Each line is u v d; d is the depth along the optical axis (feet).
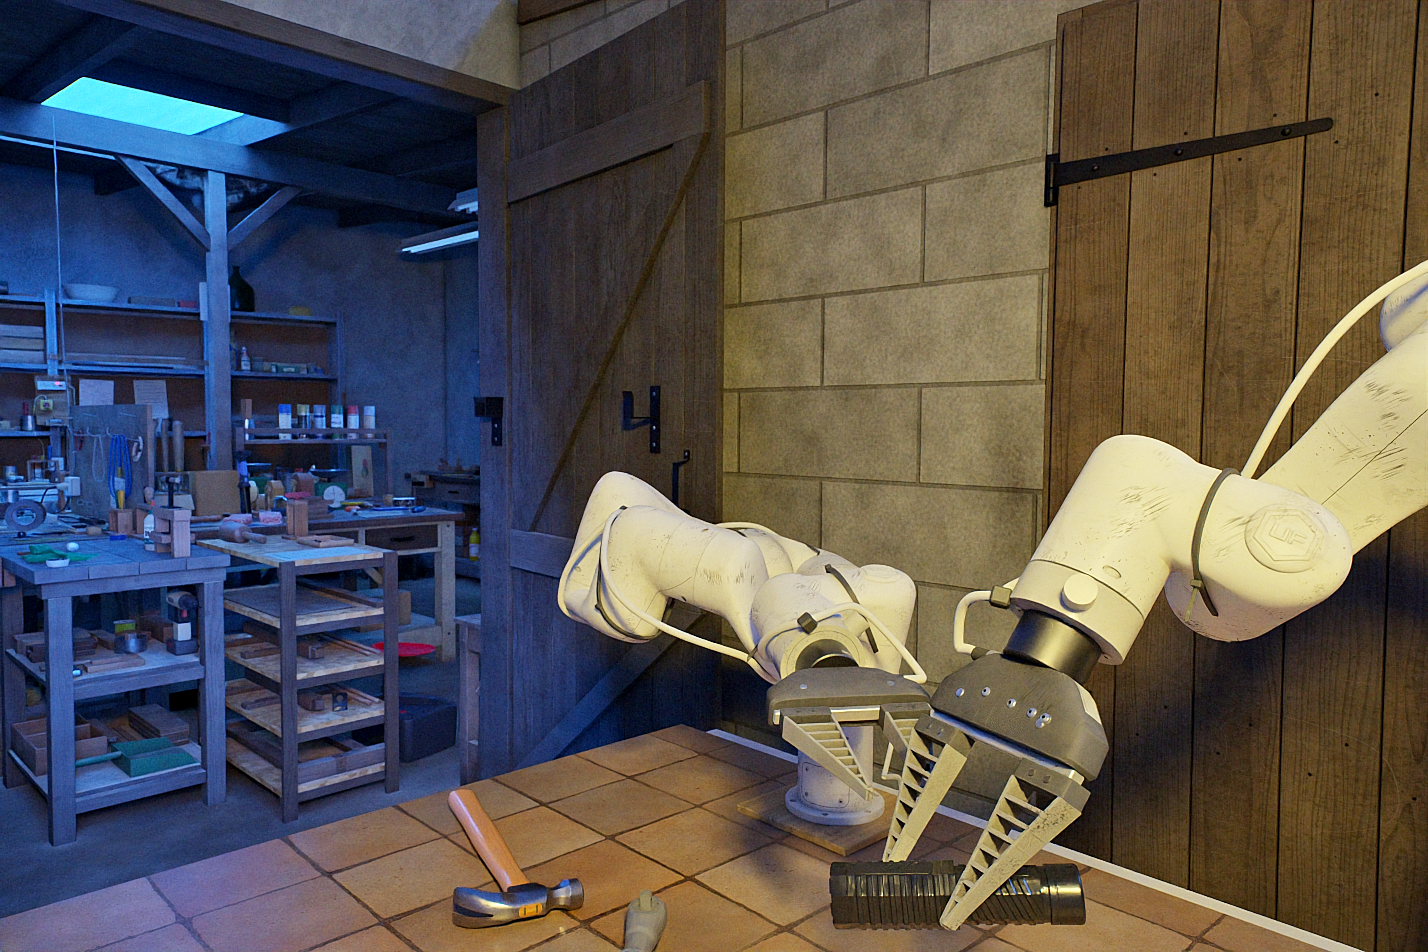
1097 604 1.882
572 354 8.523
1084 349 5.556
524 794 4.289
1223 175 5.024
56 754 9.978
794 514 7.212
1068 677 1.859
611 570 3.331
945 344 6.270
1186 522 1.891
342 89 14.583
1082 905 1.770
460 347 28.672
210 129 18.507
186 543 10.777
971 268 6.123
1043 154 5.770
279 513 15.790
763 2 7.258
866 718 2.488
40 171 23.483
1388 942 4.651
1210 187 5.076
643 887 3.443
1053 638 1.912
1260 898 5.025
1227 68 4.998
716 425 7.018
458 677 16.517
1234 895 5.110
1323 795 4.809
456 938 3.105
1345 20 4.643
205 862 3.638
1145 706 5.387
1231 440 5.036
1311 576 1.785
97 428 14.419
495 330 9.610
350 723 11.082
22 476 21.549
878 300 6.622
